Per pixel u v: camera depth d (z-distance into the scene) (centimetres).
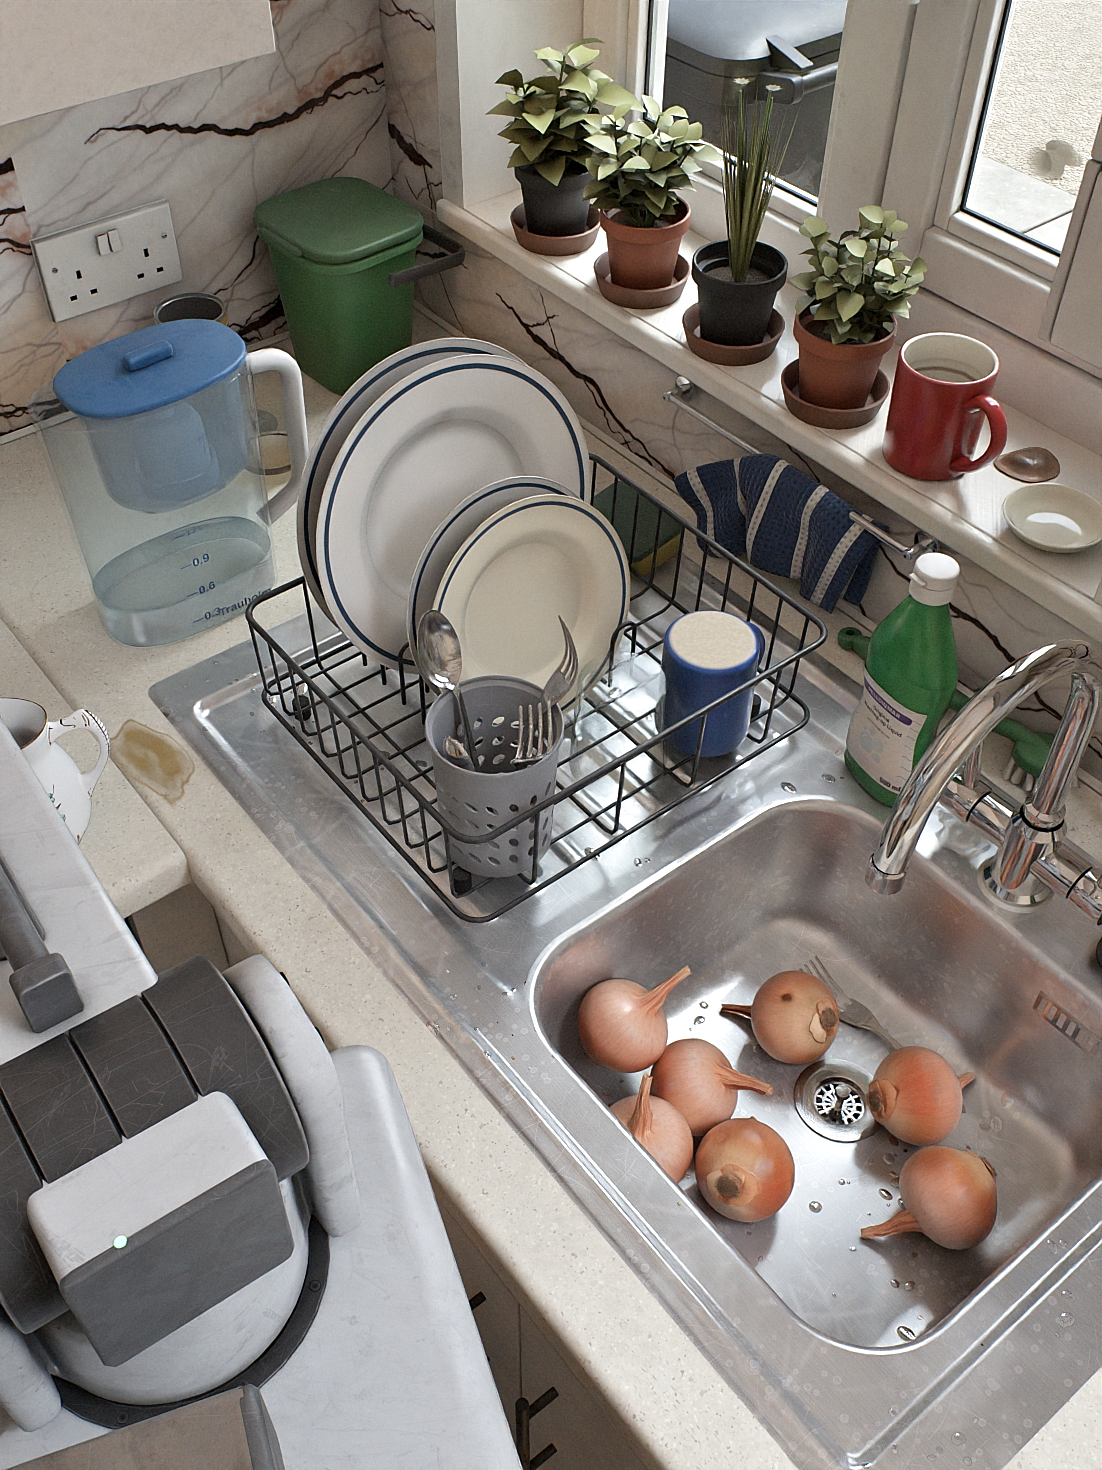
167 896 123.7
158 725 120.4
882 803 114.8
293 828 112.1
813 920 123.9
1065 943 105.6
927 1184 101.4
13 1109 54.0
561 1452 115.7
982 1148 110.6
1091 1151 107.2
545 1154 92.8
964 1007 114.2
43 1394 60.3
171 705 121.7
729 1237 105.4
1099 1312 85.7
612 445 149.2
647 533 133.7
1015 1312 86.1
